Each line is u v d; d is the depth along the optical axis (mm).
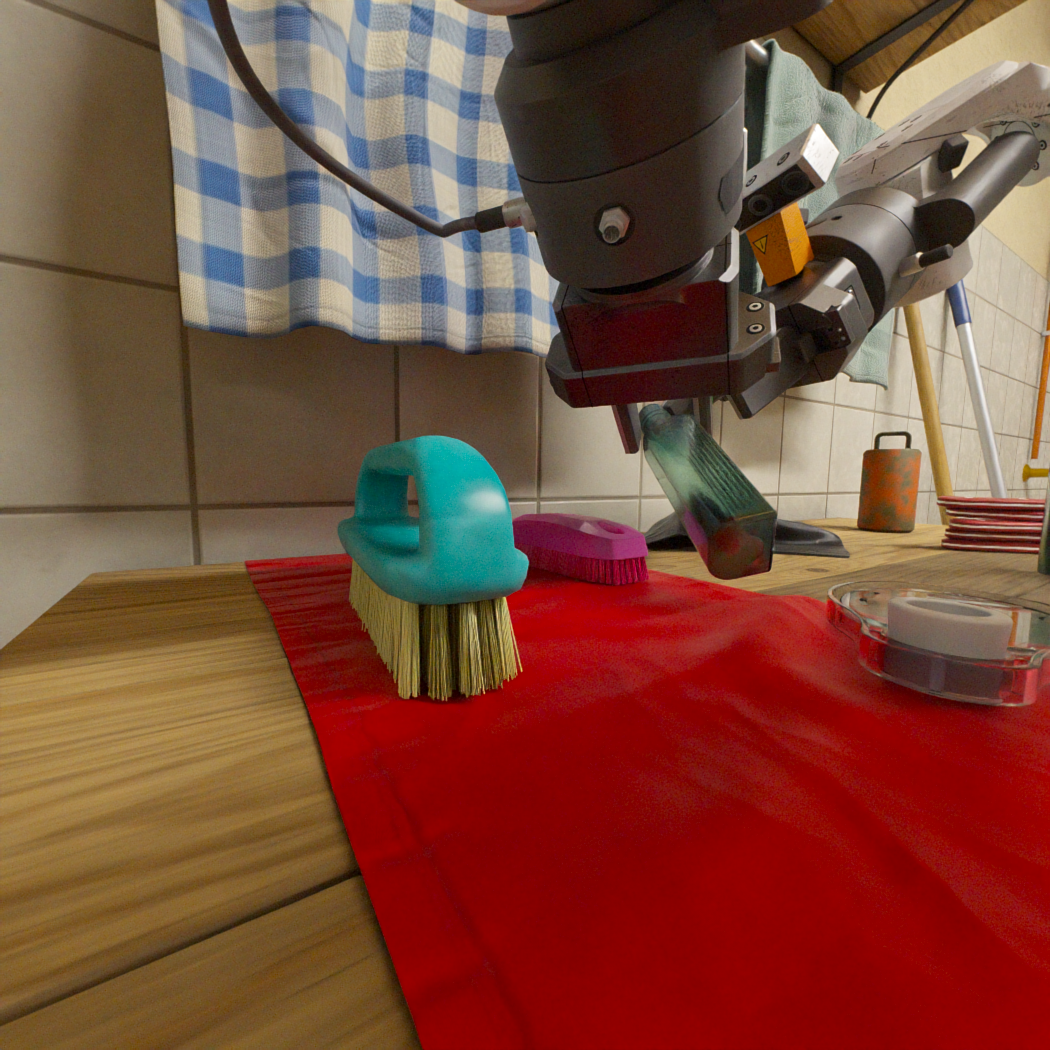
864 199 333
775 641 178
